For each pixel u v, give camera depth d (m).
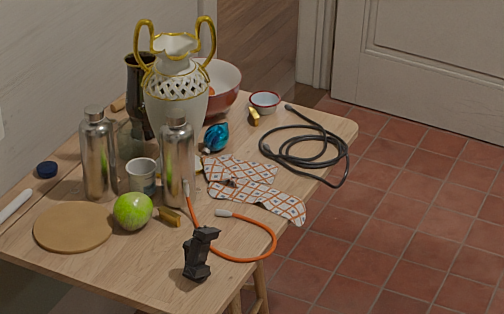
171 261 1.810
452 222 3.226
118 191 1.957
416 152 3.540
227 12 4.340
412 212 3.248
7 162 1.907
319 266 2.986
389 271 2.997
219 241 1.869
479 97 3.522
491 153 3.586
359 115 3.711
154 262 1.803
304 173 2.054
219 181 2.011
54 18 1.894
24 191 1.905
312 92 3.816
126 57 1.999
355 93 3.723
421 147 3.571
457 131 3.655
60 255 1.792
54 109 2.015
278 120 2.234
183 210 1.935
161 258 1.814
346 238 3.105
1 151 1.873
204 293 1.750
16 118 1.887
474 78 3.484
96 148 1.834
